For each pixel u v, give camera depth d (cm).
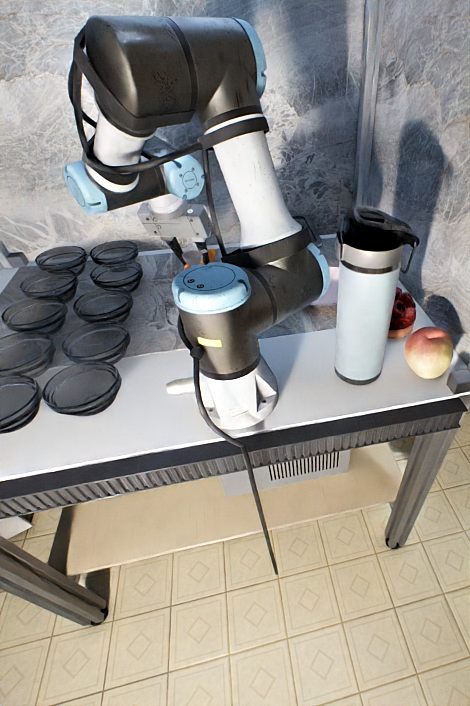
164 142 55.2
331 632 93.8
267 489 96.5
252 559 106.5
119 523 89.7
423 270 71.4
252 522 90.1
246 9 66.9
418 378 59.8
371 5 68.4
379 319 48.6
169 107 35.5
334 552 108.1
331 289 77.9
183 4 64.7
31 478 46.5
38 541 109.8
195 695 84.8
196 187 56.8
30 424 52.4
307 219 88.6
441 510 117.7
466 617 96.4
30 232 83.8
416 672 88.1
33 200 79.7
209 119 39.2
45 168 76.3
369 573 104.0
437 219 63.6
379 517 115.9
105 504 93.2
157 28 32.2
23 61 64.9
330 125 82.9
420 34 59.3
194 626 94.6
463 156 54.0
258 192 43.0
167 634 93.3
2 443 50.0
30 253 86.9
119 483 48.0
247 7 66.8
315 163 87.7
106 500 94.0
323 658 90.0
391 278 44.8
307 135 83.2
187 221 69.3
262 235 44.7
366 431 53.5
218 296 39.0
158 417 53.5
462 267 58.8
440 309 67.6
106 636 92.9
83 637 92.7
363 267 43.0
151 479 49.4
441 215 62.2
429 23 56.5
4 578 67.6
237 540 110.4
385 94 74.5
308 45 72.4
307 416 53.8
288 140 83.0
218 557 106.9
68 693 84.9
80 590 85.8
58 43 64.4
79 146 75.1
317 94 78.3
